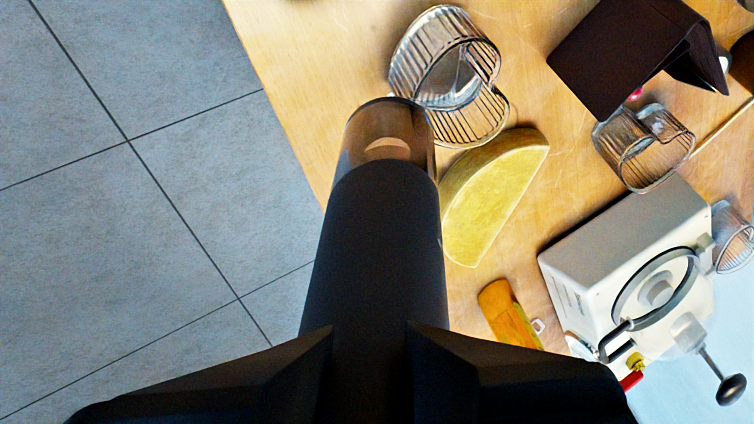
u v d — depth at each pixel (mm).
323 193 472
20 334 1340
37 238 1262
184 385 106
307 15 397
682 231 657
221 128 1363
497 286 642
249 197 1485
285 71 408
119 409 97
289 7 388
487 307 630
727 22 651
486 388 111
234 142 1396
